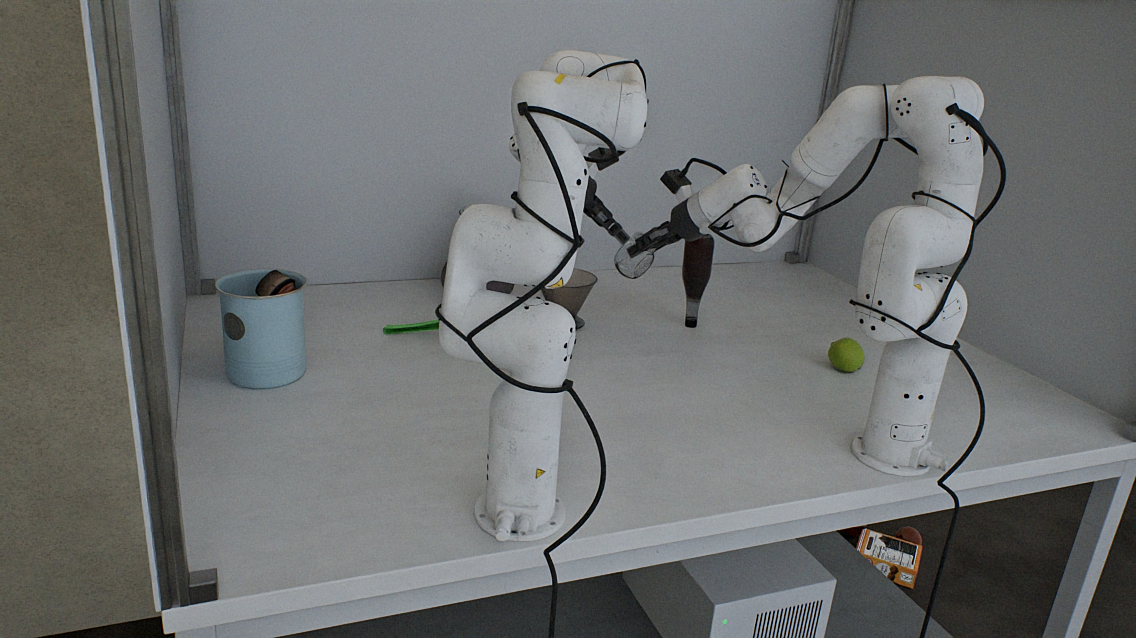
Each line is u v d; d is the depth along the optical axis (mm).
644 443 1387
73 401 1945
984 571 2650
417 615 1947
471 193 2039
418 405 1456
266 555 1056
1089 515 1613
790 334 1896
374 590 1044
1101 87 1590
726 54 2148
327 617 1046
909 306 1221
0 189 1744
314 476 1229
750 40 2158
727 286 2185
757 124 2253
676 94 2138
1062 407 1632
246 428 1343
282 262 1938
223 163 1818
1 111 1697
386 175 1952
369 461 1277
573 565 1158
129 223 804
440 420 1412
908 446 1344
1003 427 1534
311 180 1896
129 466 2044
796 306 2076
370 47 1841
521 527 1092
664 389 1584
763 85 2218
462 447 1335
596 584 2093
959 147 1192
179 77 1704
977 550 2753
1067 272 1680
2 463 1938
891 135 1381
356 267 2004
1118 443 1506
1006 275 1813
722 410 1519
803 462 1365
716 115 2200
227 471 1225
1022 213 1766
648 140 2156
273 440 1315
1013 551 2761
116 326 1920
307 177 1891
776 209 1498
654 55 2080
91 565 2099
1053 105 1684
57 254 1825
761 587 1765
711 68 2147
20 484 1969
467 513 1169
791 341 1856
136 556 2132
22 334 1856
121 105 767
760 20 2148
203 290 1870
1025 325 1777
